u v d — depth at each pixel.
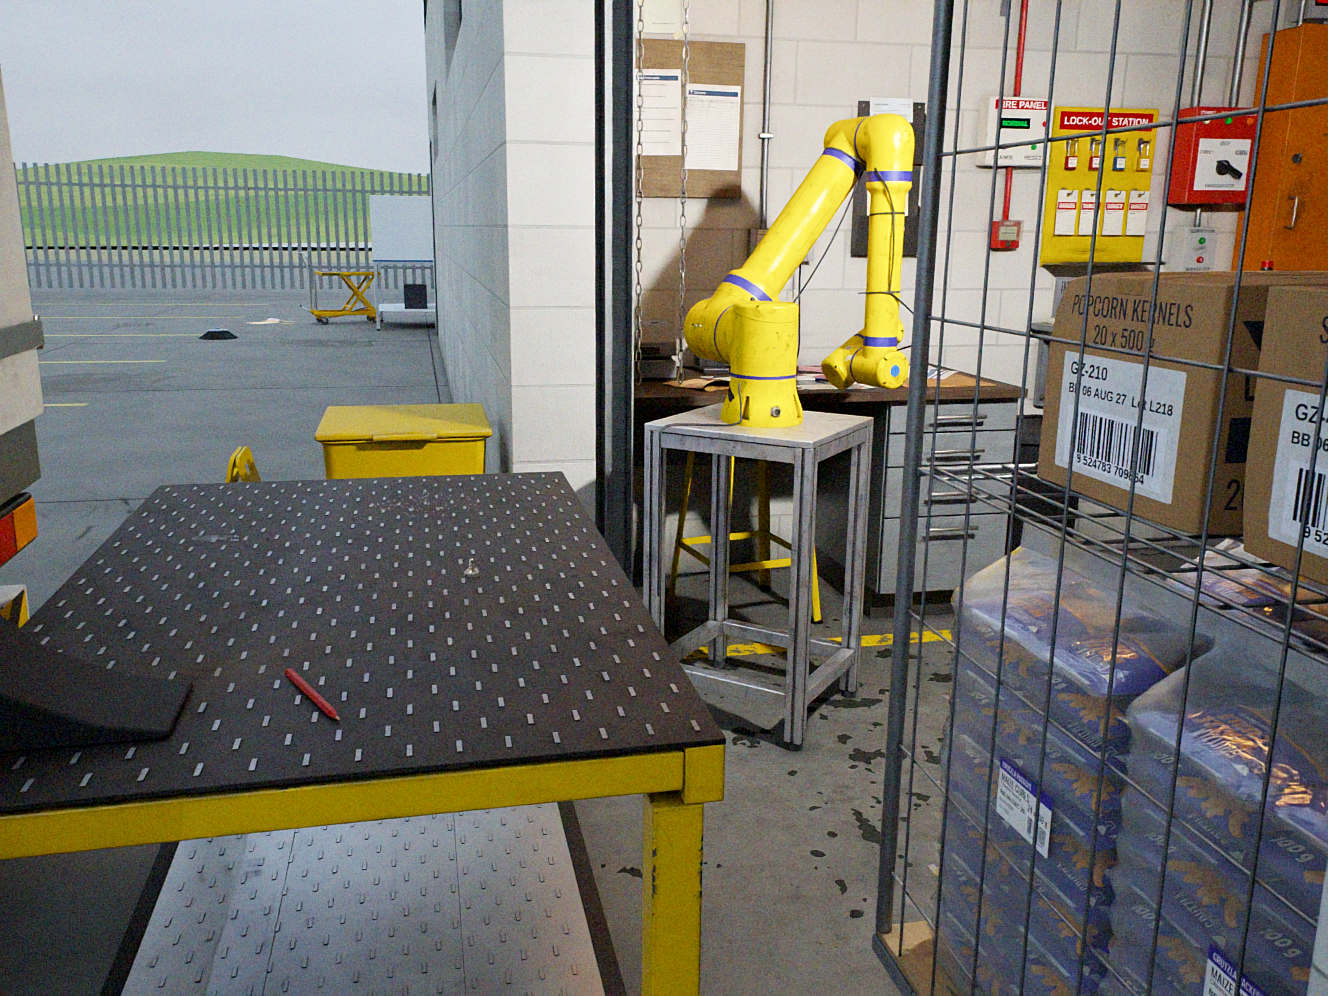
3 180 2.113
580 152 2.732
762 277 2.777
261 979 1.492
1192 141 3.839
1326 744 1.078
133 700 1.076
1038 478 1.404
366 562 1.577
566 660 1.227
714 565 3.035
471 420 3.026
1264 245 3.962
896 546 3.395
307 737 1.038
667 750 1.040
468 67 4.118
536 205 2.738
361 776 0.975
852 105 3.687
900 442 3.318
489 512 1.860
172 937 1.578
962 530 3.383
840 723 2.758
